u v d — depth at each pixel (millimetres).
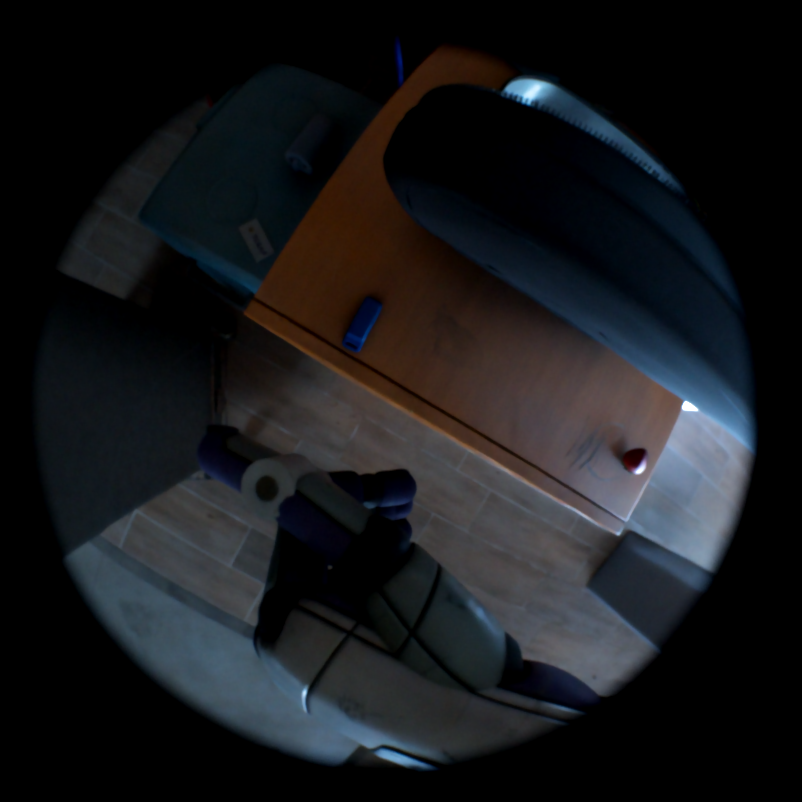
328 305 279
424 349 289
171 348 733
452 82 279
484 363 295
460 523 1287
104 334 503
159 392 692
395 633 73
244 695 1236
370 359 285
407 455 1252
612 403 310
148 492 651
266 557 1218
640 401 313
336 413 1218
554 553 1337
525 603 1337
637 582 1155
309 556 92
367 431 1232
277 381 1191
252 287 527
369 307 275
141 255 1115
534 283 145
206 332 1157
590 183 64
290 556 90
